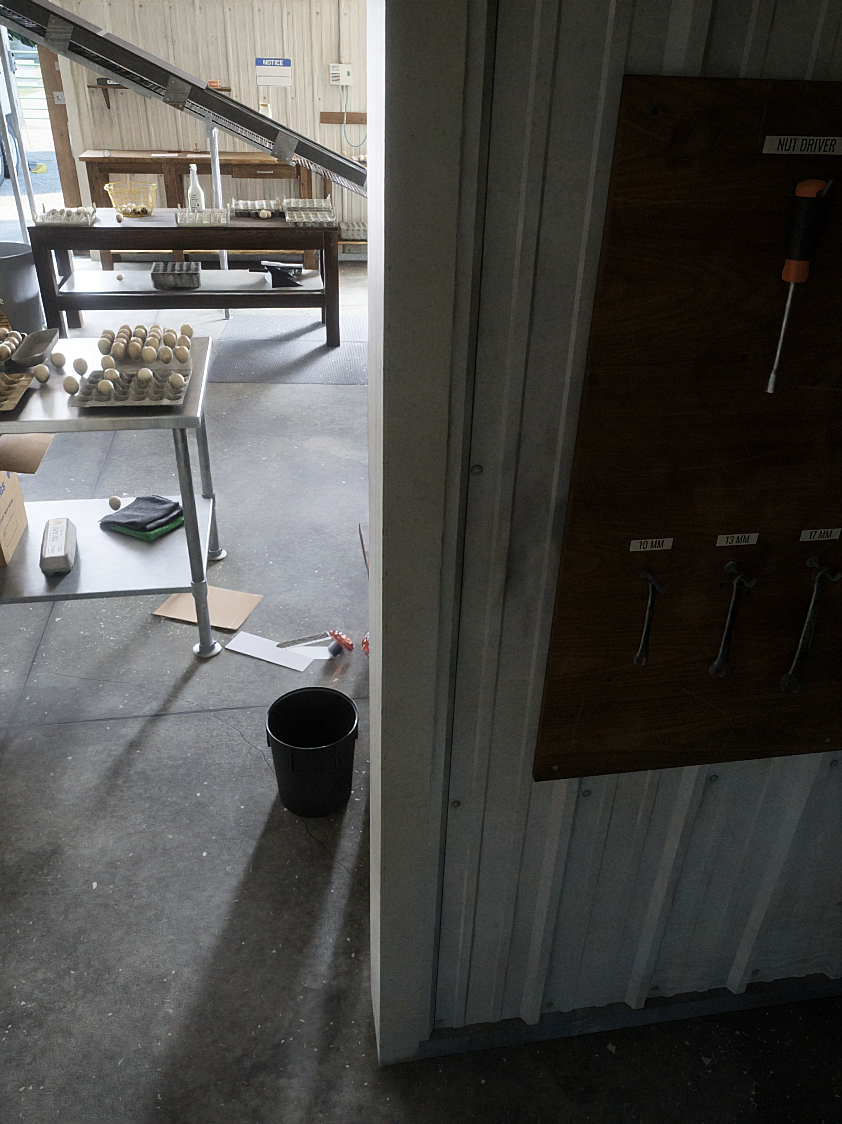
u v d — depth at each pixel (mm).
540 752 1333
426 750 1311
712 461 1110
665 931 1708
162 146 7242
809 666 1334
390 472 1058
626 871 1585
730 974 1829
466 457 1085
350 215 7776
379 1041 1697
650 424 1067
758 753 1420
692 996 1831
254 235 5287
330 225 5356
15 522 2923
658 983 1802
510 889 1552
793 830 1580
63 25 5014
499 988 1708
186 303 5433
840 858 1679
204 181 7435
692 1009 1837
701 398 1060
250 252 7327
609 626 1225
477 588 1200
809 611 1225
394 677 1227
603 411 1047
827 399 1091
